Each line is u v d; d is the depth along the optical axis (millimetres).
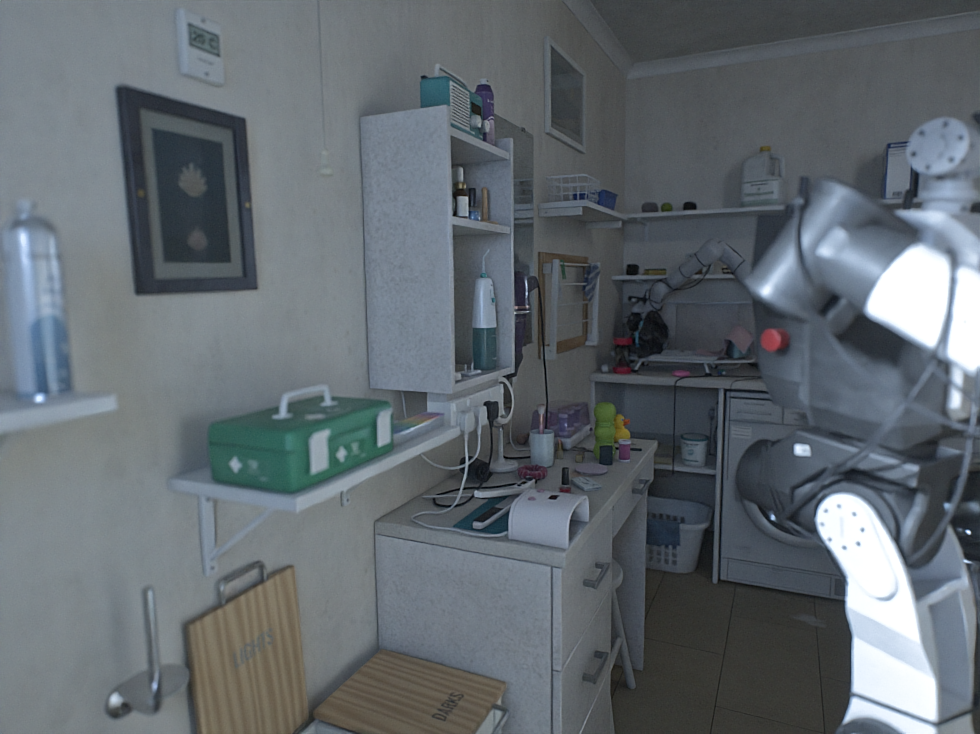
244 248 1026
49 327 655
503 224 1536
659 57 3160
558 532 1250
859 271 688
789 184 3065
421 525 1380
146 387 896
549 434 1784
